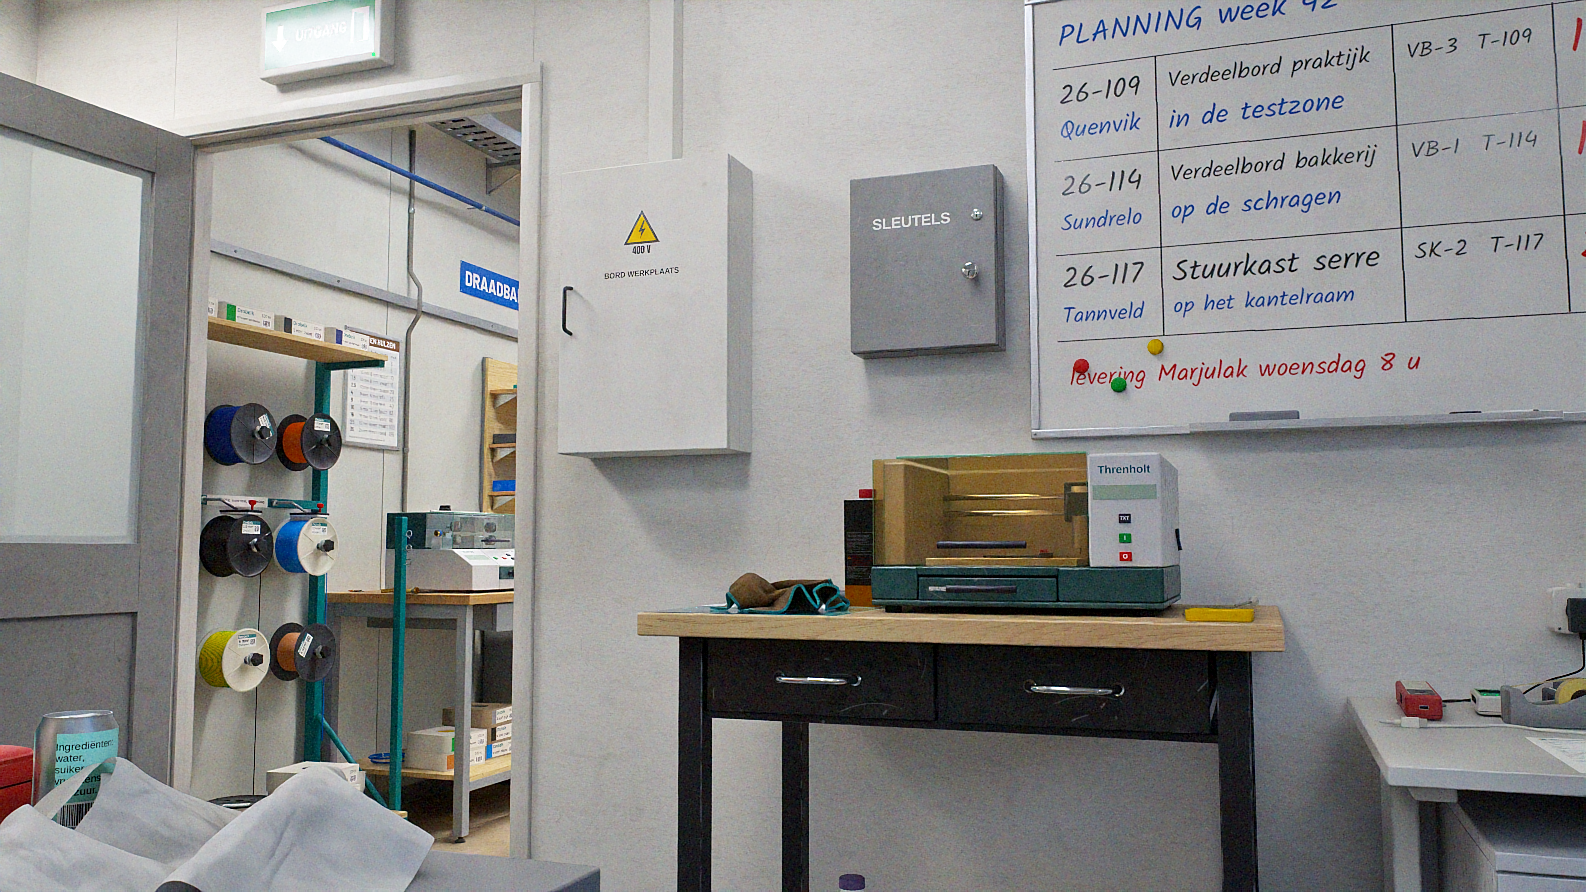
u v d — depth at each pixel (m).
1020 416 2.486
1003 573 1.963
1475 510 2.192
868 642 1.966
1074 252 2.460
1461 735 1.764
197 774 4.009
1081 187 2.465
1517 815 1.704
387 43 3.073
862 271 2.531
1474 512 2.192
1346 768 2.233
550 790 2.795
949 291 2.463
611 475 2.800
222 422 3.957
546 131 2.928
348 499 4.710
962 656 1.912
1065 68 2.493
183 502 3.293
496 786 5.324
